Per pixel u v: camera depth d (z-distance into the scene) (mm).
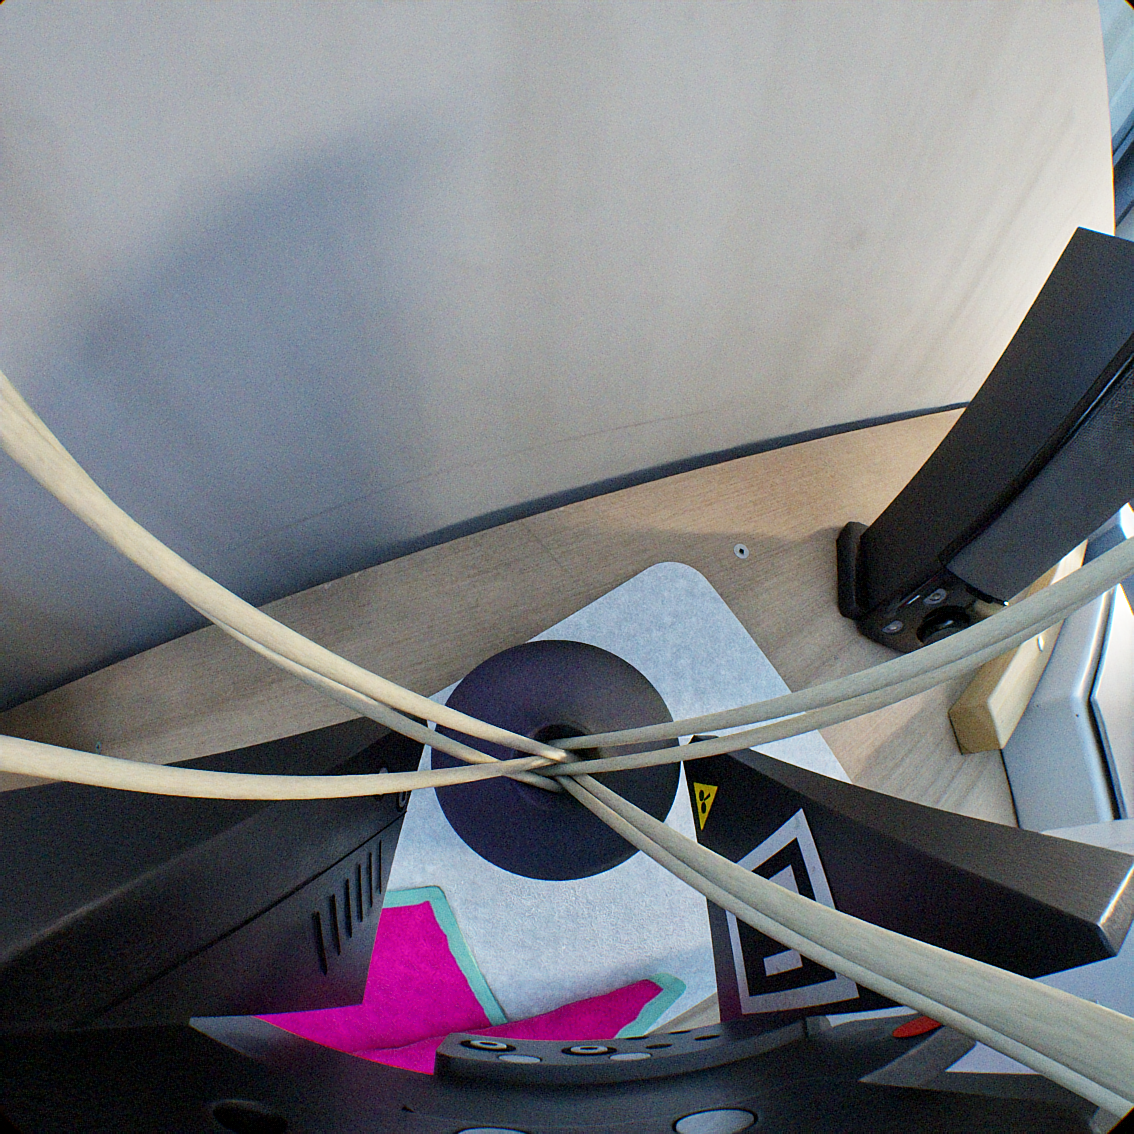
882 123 52
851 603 152
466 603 158
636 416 175
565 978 88
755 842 56
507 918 100
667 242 100
